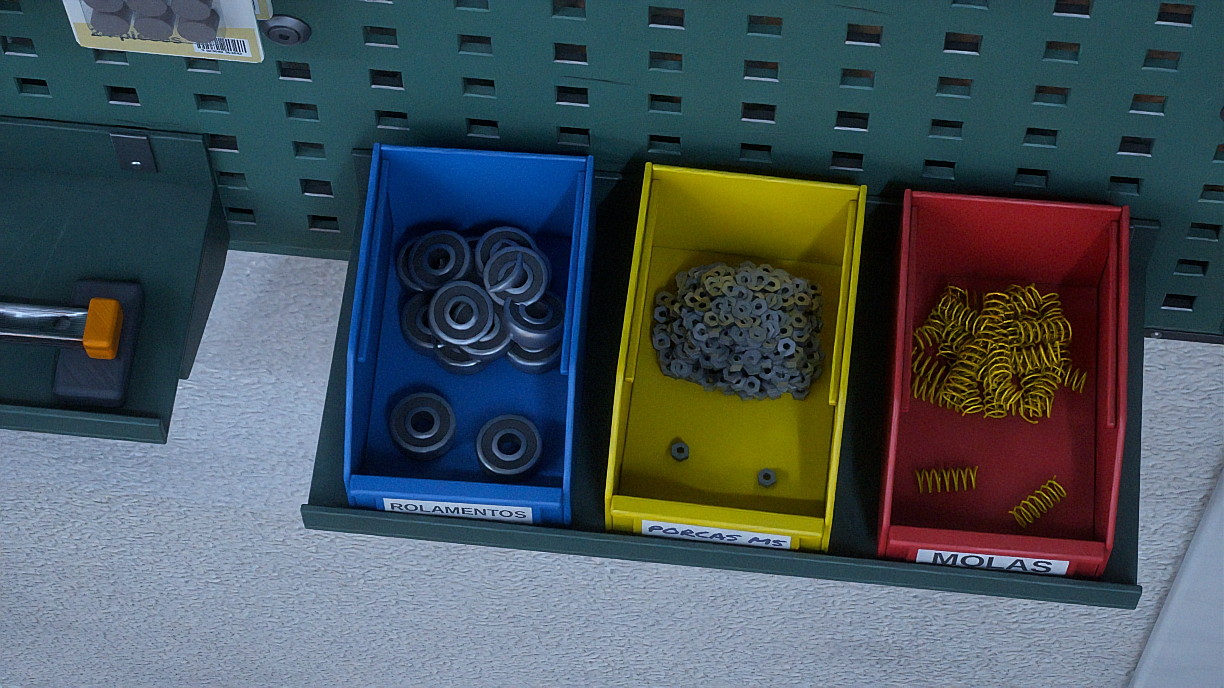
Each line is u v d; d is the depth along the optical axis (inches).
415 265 38.08
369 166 38.38
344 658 58.17
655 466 37.33
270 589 55.22
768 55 35.19
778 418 37.63
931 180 37.41
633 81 36.05
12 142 38.85
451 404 37.74
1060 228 37.13
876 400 37.86
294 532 52.57
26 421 37.55
